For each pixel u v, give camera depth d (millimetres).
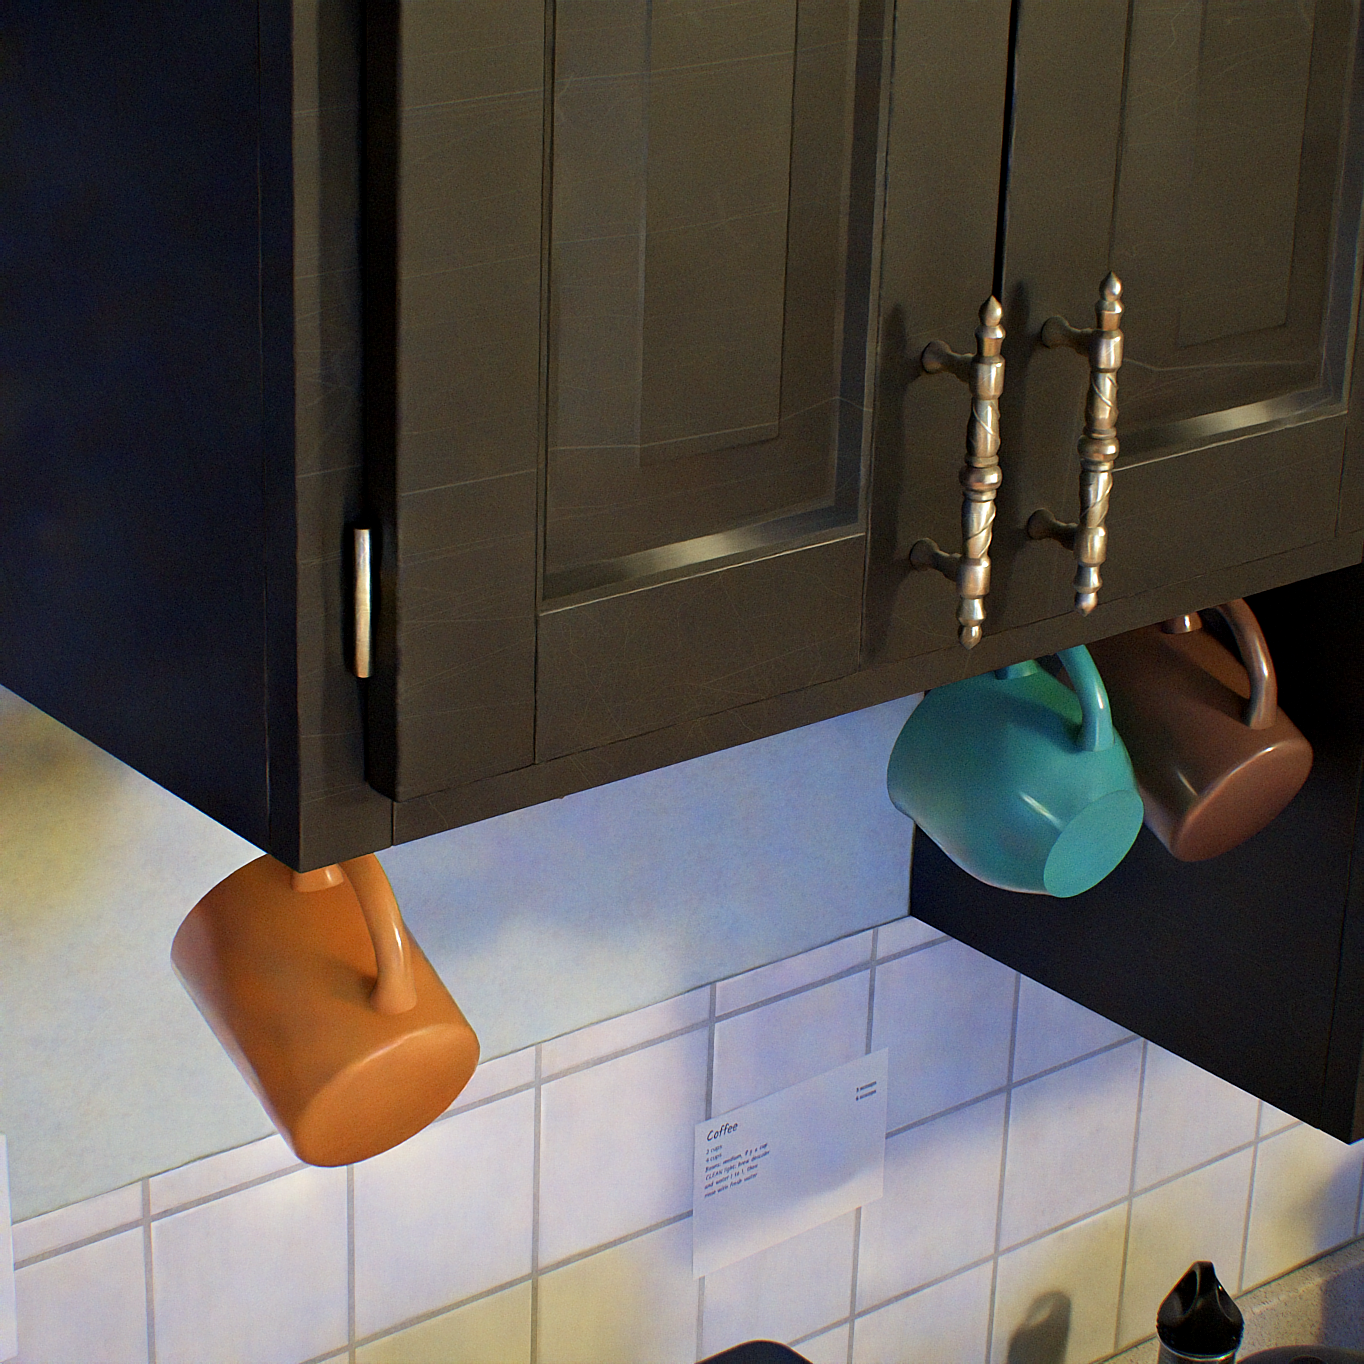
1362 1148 2160
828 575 1219
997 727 1446
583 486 1140
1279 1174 2108
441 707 1123
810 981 1773
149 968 1497
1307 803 1563
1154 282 1288
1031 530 1277
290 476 1082
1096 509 1252
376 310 1069
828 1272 1858
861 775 1752
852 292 1191
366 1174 1615
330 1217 1609
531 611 1134
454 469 1094
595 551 1155
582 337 1120
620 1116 1714
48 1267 1510
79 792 1443
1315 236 1342
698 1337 1808
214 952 1247
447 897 1596
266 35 1037
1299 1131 2107
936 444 1233
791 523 1207
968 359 1201
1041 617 1300
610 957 1677
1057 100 1216
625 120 1098
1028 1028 1902
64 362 1184
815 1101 1804
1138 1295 2053
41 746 1423
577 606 1147
